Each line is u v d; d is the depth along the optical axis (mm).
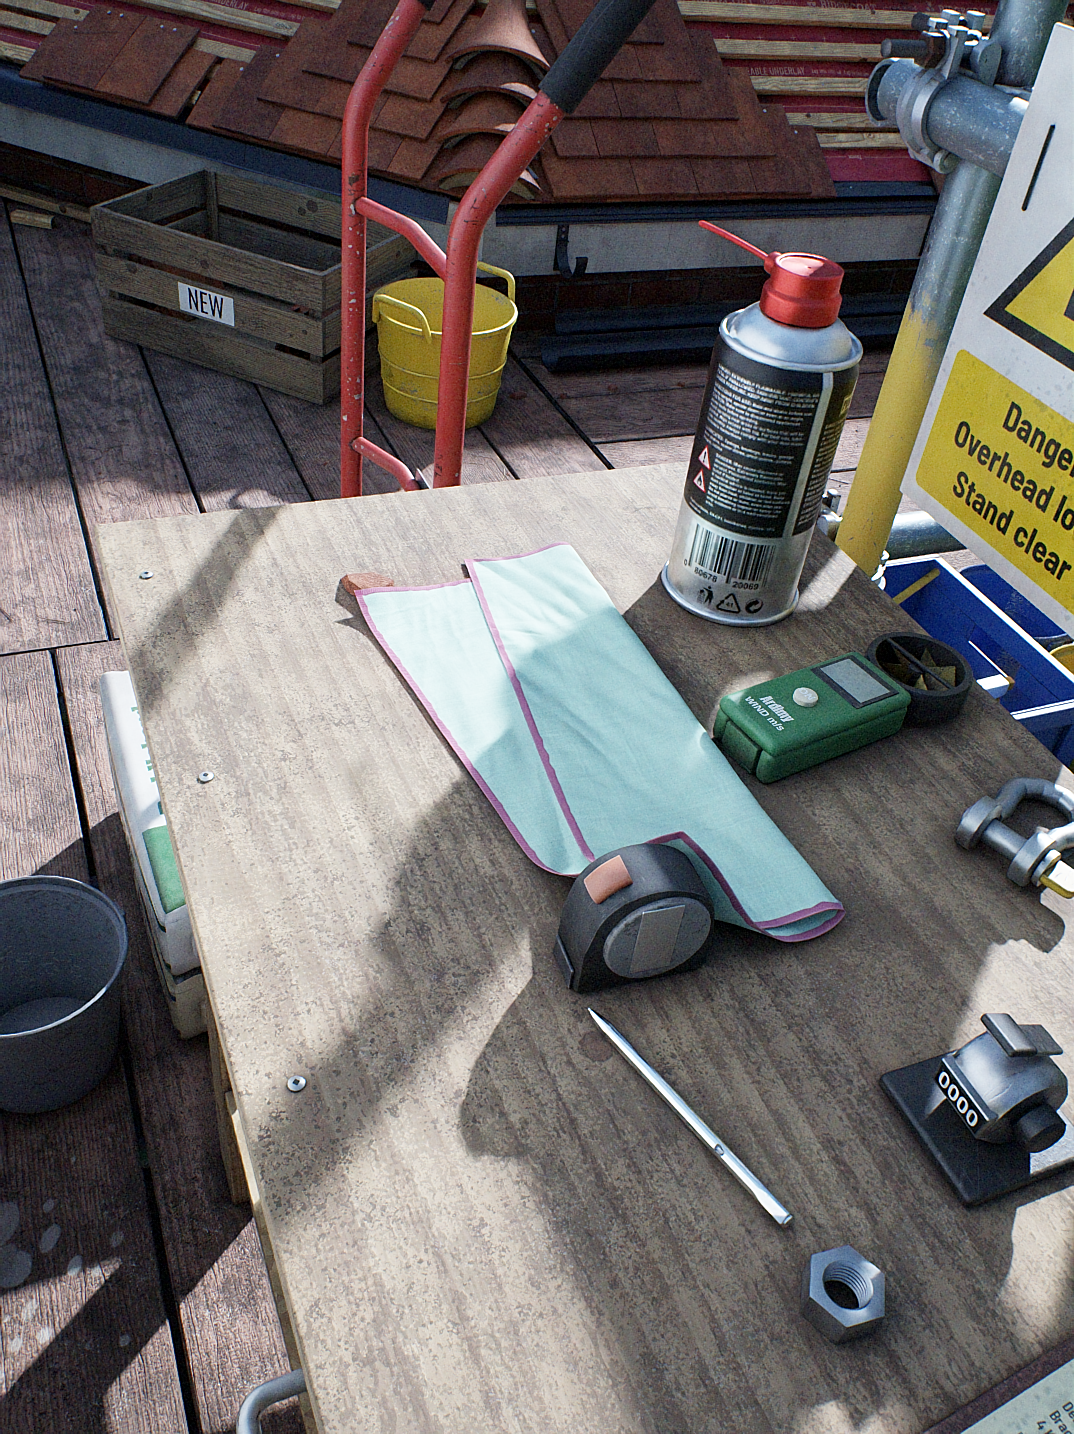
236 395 2799
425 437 2741
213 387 2817
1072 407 824
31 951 1466
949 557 2583
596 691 796
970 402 911
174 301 2822
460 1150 542
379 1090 560
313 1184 522
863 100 3346
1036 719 1719
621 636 827
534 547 931
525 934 640
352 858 668
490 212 1017
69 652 2032
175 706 748
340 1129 543
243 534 902
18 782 1793
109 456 2530
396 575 882
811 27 3311
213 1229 1316
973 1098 544
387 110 2936
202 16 3169
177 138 3123
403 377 2703
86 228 3484
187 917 1348
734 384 781
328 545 903
